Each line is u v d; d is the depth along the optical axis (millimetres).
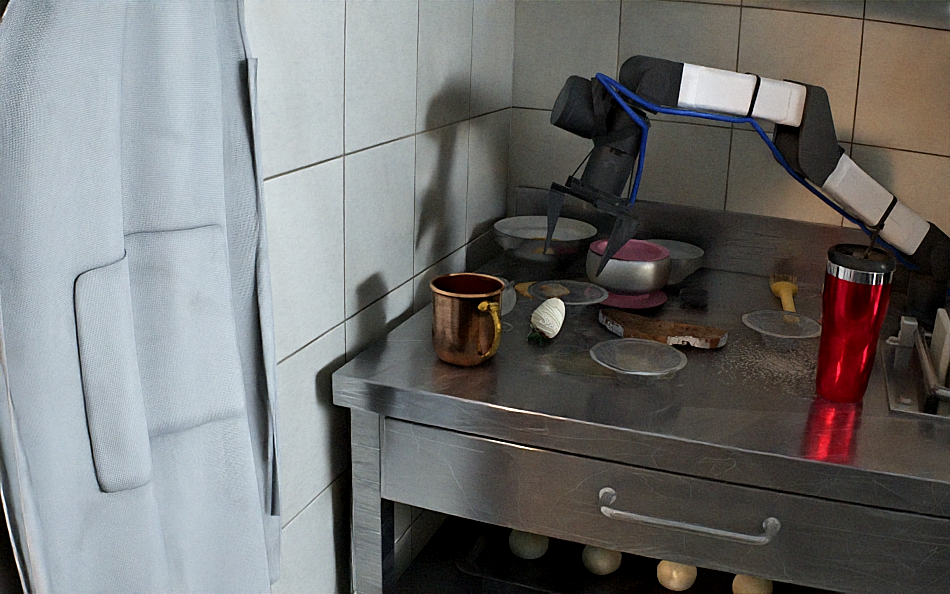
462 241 1463
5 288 563
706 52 1450
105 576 676
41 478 609
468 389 1019
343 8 994
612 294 1343
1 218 550
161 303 706
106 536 666
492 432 993
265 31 859
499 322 1025
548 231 1140
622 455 946
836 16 1358
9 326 570
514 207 1650
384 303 1218
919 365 1110
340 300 1097
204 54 693
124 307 627
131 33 635
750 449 897
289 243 967
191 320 727
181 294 713
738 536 888
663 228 1533
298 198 970
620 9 1480
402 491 1067
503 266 1489
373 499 1110
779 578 929
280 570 980
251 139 801
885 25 1333
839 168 1179
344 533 1195
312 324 1040
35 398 593
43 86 547
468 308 1046
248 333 859
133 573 684
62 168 571
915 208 1398
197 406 756
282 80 903
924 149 1366
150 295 700
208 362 756
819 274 1459
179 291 711
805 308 1339
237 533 827
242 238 826
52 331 591
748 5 1404
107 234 608
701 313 1299
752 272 1500
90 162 588
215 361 763
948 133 1344
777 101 1145
